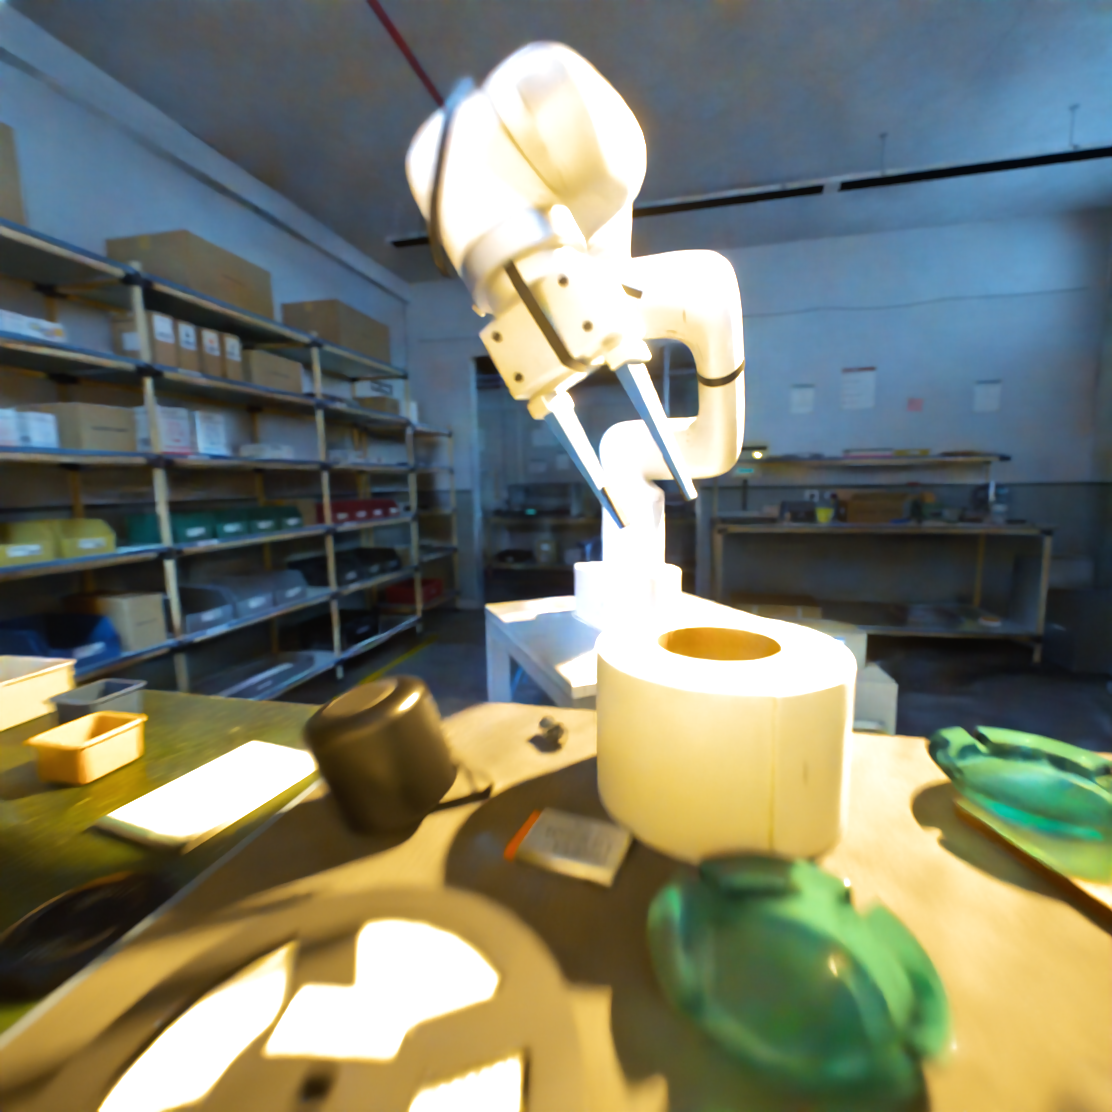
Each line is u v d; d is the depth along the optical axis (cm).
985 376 351.1
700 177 286.0
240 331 252.4
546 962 20.9
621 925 24.3
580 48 199.3
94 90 203.4
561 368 31.7
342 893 24.5
